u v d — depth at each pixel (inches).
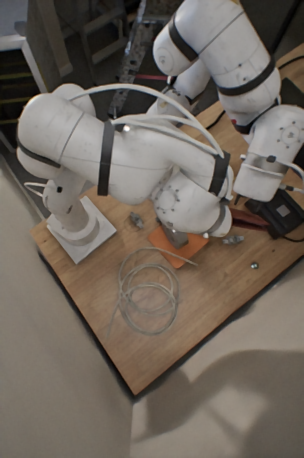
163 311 30.26
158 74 88.03
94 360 25.65
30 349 14.83
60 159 13.30
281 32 59.51
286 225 29.77
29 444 9.76
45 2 70.25
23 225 38.58
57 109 12.24
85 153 12.75
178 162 13.02
